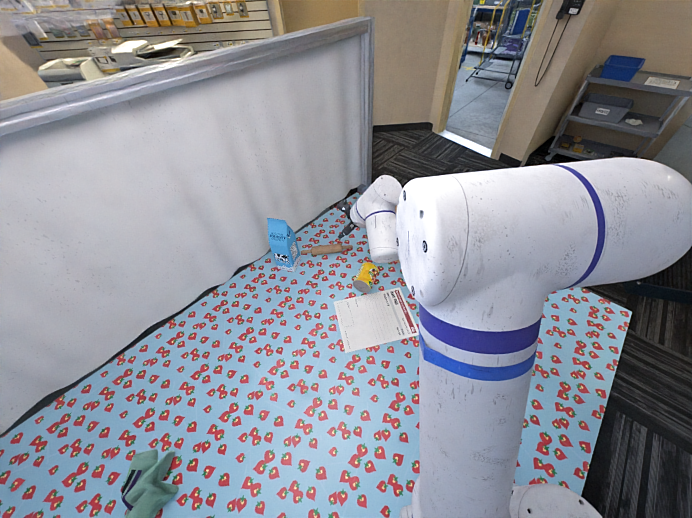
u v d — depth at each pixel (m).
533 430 0.798
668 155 2.584
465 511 0.364
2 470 0.777
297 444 0.794
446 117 3.694
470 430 0.314
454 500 0.365
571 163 0.276
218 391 0.898
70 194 0.695
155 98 0.732
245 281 1.194
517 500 0.511
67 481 0.756
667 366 1.668
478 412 0.302
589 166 0.263
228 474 0.754
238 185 1.026
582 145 3.108
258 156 1.043
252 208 1.130
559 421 0.811
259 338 1.016
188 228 0.958
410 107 3.674
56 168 0.654
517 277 0.245
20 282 0.708
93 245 0.788
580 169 0.259
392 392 0.878
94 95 0.608
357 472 0.748
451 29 3.029
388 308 1.080
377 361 0.945
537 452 0.764
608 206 0.238
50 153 0.635
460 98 4.629
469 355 0.282
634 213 0.238
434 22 3.035
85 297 0.842
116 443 0.811
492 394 0.291
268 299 1.129
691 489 1.298
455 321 0.278
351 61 1.159
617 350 0.943
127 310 0.967
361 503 0.706
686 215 0.241
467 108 4.342
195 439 0.811
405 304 1.090
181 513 0.704
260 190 1.127
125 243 0.842
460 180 0.254
